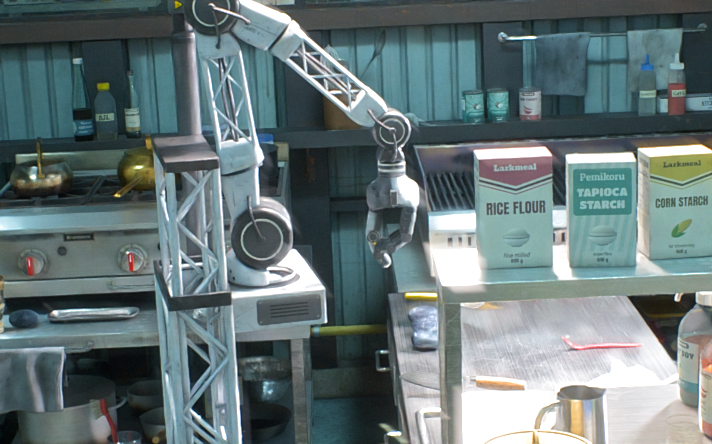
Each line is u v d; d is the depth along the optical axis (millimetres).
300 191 5437
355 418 5417
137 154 4701
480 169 2267
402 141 3260
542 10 5288
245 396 5084
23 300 4738
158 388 5133
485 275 2270
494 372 3700
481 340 3950
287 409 4913
